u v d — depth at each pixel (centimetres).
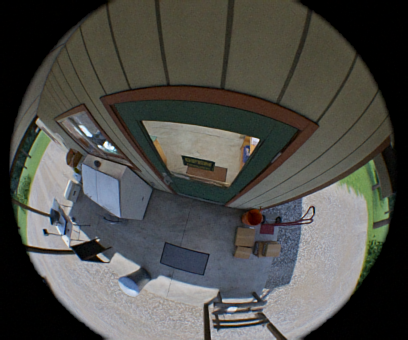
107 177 125.7
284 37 9.9
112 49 16.5
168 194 229.8
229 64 23.7
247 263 166.8
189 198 227.1
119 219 173.8
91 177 132.6
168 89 34.6
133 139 74.6
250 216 209.5
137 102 43.2
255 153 60.0
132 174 150.1
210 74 28.2
